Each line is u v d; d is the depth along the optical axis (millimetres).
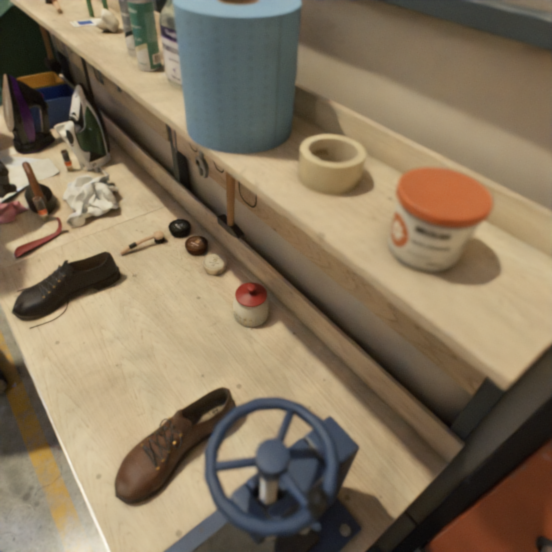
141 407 985
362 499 862
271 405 554
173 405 992
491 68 566
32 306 1134
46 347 1091
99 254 1231
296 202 620
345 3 703
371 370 1005
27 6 1295
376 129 692
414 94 673
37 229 1421
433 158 630
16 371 2043
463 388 864
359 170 626
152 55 935
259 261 1234
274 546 772
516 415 783
